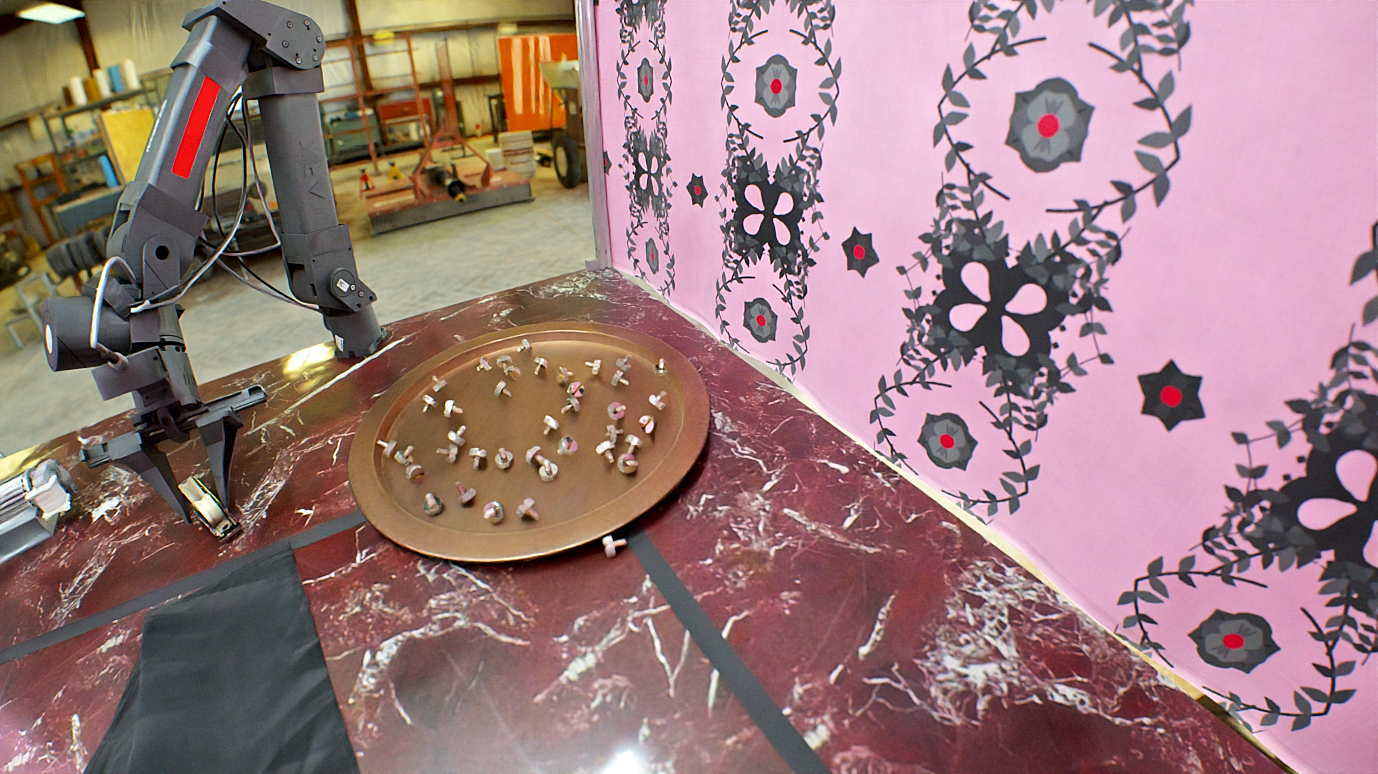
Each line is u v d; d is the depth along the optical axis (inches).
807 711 9.81
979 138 10.36
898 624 11.45
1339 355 5.37
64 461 15.35
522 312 26.06
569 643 11.26
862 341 15.81
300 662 10.14
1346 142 4.49
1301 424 6.13
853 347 16.24
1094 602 10.78
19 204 195.83
